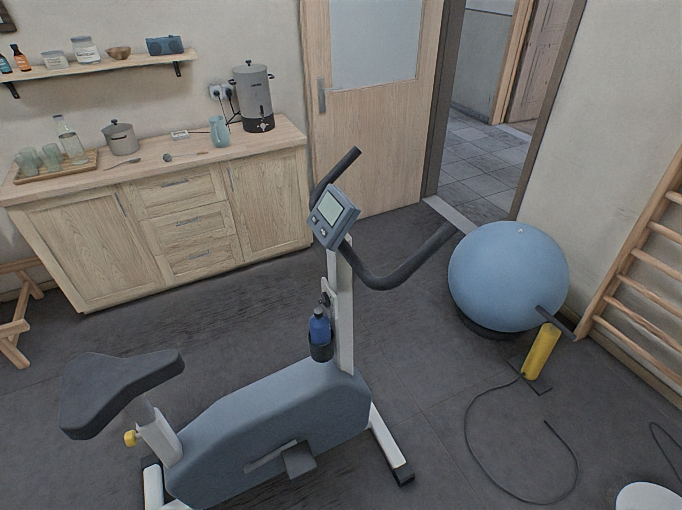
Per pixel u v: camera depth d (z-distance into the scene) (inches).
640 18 57.64
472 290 73.66
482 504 58.20
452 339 82.40
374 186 113.78
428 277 97.84
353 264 35.12
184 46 81.05
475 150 156.25
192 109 88.79
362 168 108.06
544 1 147.68
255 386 49.89
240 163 83.23
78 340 84.97
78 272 81.97
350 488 60.35
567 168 75.85
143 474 60.90
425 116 107.09
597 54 64.63
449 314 87.94
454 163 147.63
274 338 83.92
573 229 78.61
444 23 95.41
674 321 65.83
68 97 77.54
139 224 81.35
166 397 73.53
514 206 90.80
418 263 31.34
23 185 71.41
